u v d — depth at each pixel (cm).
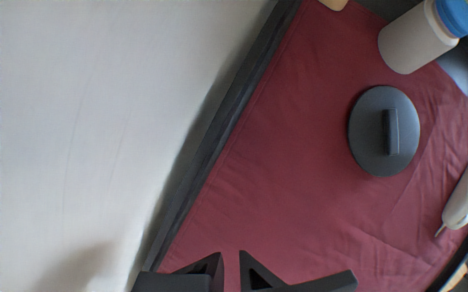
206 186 21.3
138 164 13.7
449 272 11.9
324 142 18.2
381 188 16.8
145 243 25.2
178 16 9.2
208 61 15.6
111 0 5.2
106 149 9.6
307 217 18.9
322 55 17.6
